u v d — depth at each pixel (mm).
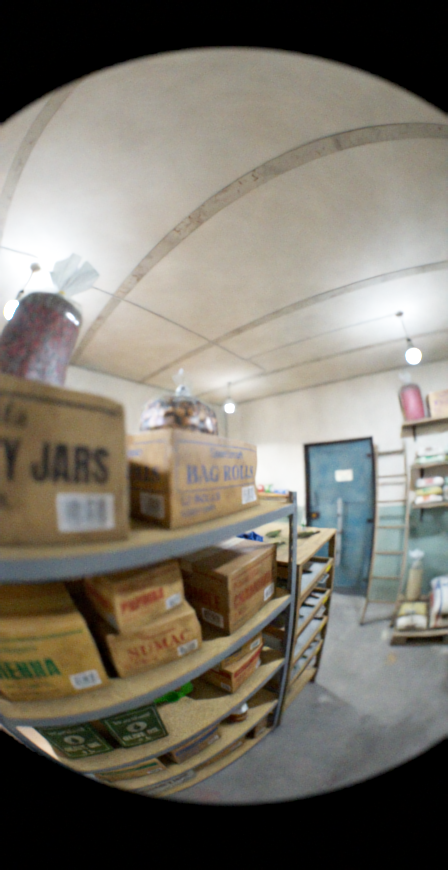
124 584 348
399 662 810
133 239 799
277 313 1458
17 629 156
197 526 485
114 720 161
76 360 1922
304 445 2926
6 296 863
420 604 1287
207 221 754
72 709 109
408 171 300
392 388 2215
